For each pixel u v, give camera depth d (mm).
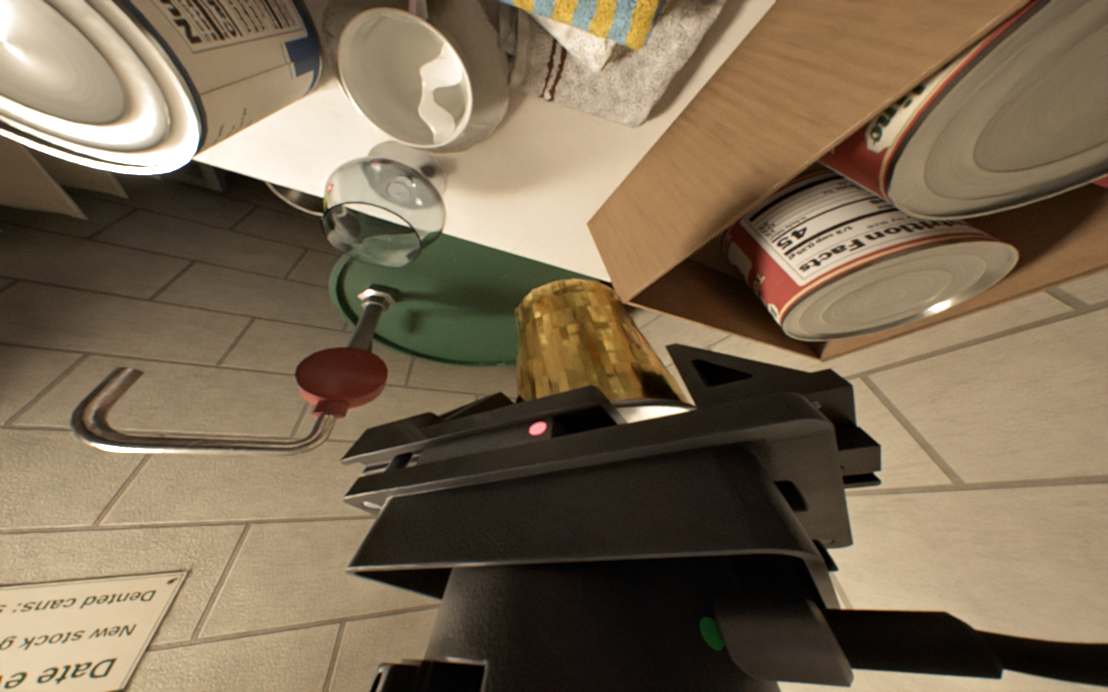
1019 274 295
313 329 900
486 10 218
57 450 561
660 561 50
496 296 690
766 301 343
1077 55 135
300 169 310
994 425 374
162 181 1009
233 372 751
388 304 656
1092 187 275
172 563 534
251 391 741
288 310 906
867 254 254
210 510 591
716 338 739
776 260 317
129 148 156
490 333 830
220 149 291
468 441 82
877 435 459
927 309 314
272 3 184
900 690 383
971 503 374
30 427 566
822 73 170
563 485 58
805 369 562
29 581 469
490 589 50
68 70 129
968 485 379
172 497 582
